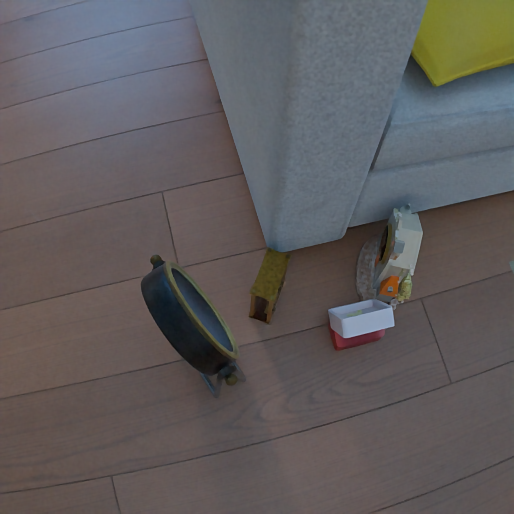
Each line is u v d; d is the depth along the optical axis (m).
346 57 0.559
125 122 1.237
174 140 1.214
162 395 0.975
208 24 1.041
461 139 0.812
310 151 0.717
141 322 1.033
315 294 1.063
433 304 1.056
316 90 0.602
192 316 0.779
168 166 1.184
